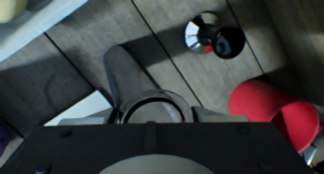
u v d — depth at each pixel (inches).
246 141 5.33
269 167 4.52
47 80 14.09
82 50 14.09
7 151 14.68
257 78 17.42
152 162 3.84
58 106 14.64
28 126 14.56
